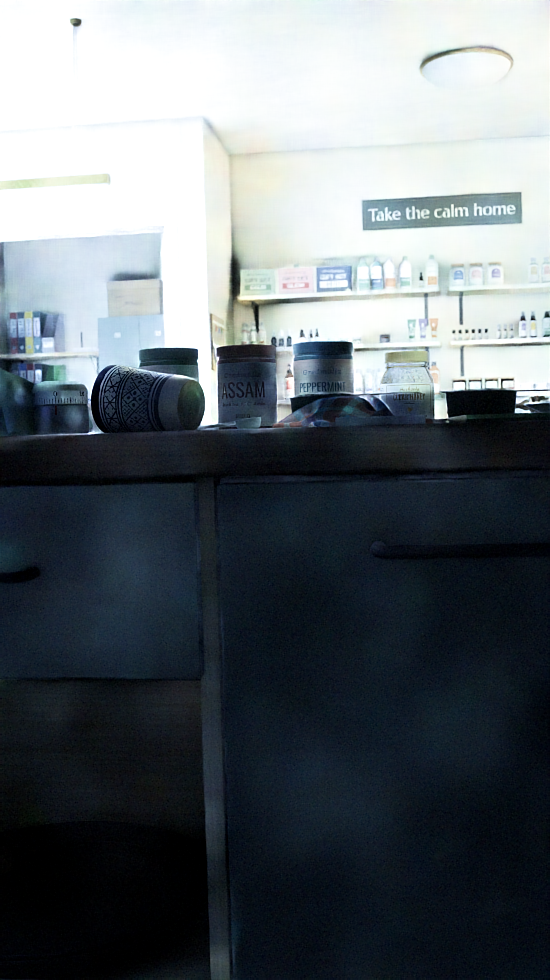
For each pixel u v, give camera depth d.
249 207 6.197
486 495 0.860
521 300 6.022
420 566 0.870
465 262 6.052
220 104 5.242
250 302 6.112
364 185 6.103
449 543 0.866
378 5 4.069
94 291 7.831
